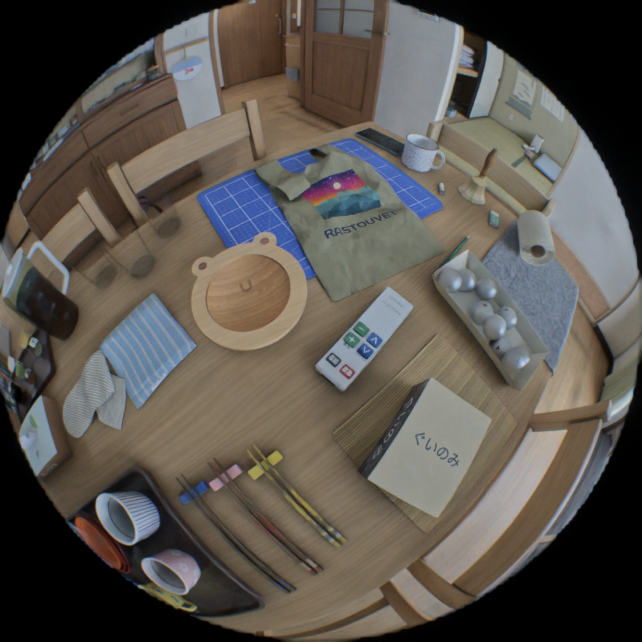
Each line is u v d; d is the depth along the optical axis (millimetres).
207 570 238
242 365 387
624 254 710
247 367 386
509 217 559
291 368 387
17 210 1151
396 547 272
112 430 327
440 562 741
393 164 615
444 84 1180
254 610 192
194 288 372
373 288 448
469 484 306
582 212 971
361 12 881
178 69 1116
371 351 375
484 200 567
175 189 1667
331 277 448
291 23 2158
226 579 233
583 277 1216
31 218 791
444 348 400
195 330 408
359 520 294
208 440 337
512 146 2360
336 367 367
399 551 268
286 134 1991
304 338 407
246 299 401
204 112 1642
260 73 2914
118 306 423
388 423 351
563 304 446
